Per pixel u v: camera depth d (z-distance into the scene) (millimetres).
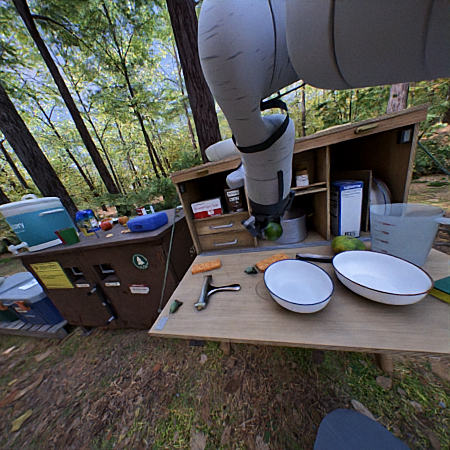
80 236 1093
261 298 371
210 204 619
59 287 1004
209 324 336
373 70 53
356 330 261
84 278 965
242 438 567
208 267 536
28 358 1127
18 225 869
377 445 352
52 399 834
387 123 385
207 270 538
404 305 282
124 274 819
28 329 1297
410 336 237
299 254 477
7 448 689
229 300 388
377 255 357
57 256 887
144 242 707
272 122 152
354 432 375
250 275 463
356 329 263
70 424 718
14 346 1269
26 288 1282
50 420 750
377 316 275
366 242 488
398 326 253
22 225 874
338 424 391
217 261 560
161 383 790
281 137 148
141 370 872
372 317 275
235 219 618
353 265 383
